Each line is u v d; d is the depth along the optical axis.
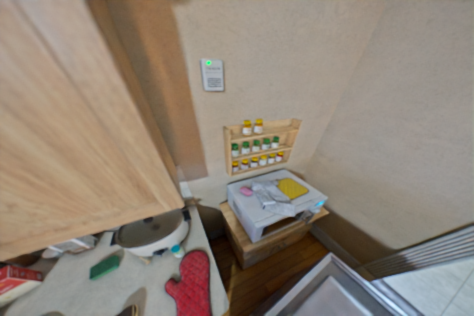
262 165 0.932
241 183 0.963
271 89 0.679
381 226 0.943
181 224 0.697
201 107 0.602
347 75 0.815
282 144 0.975
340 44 0.672
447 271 1.257
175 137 0.642
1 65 0.172
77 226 0.368
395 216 0.857
